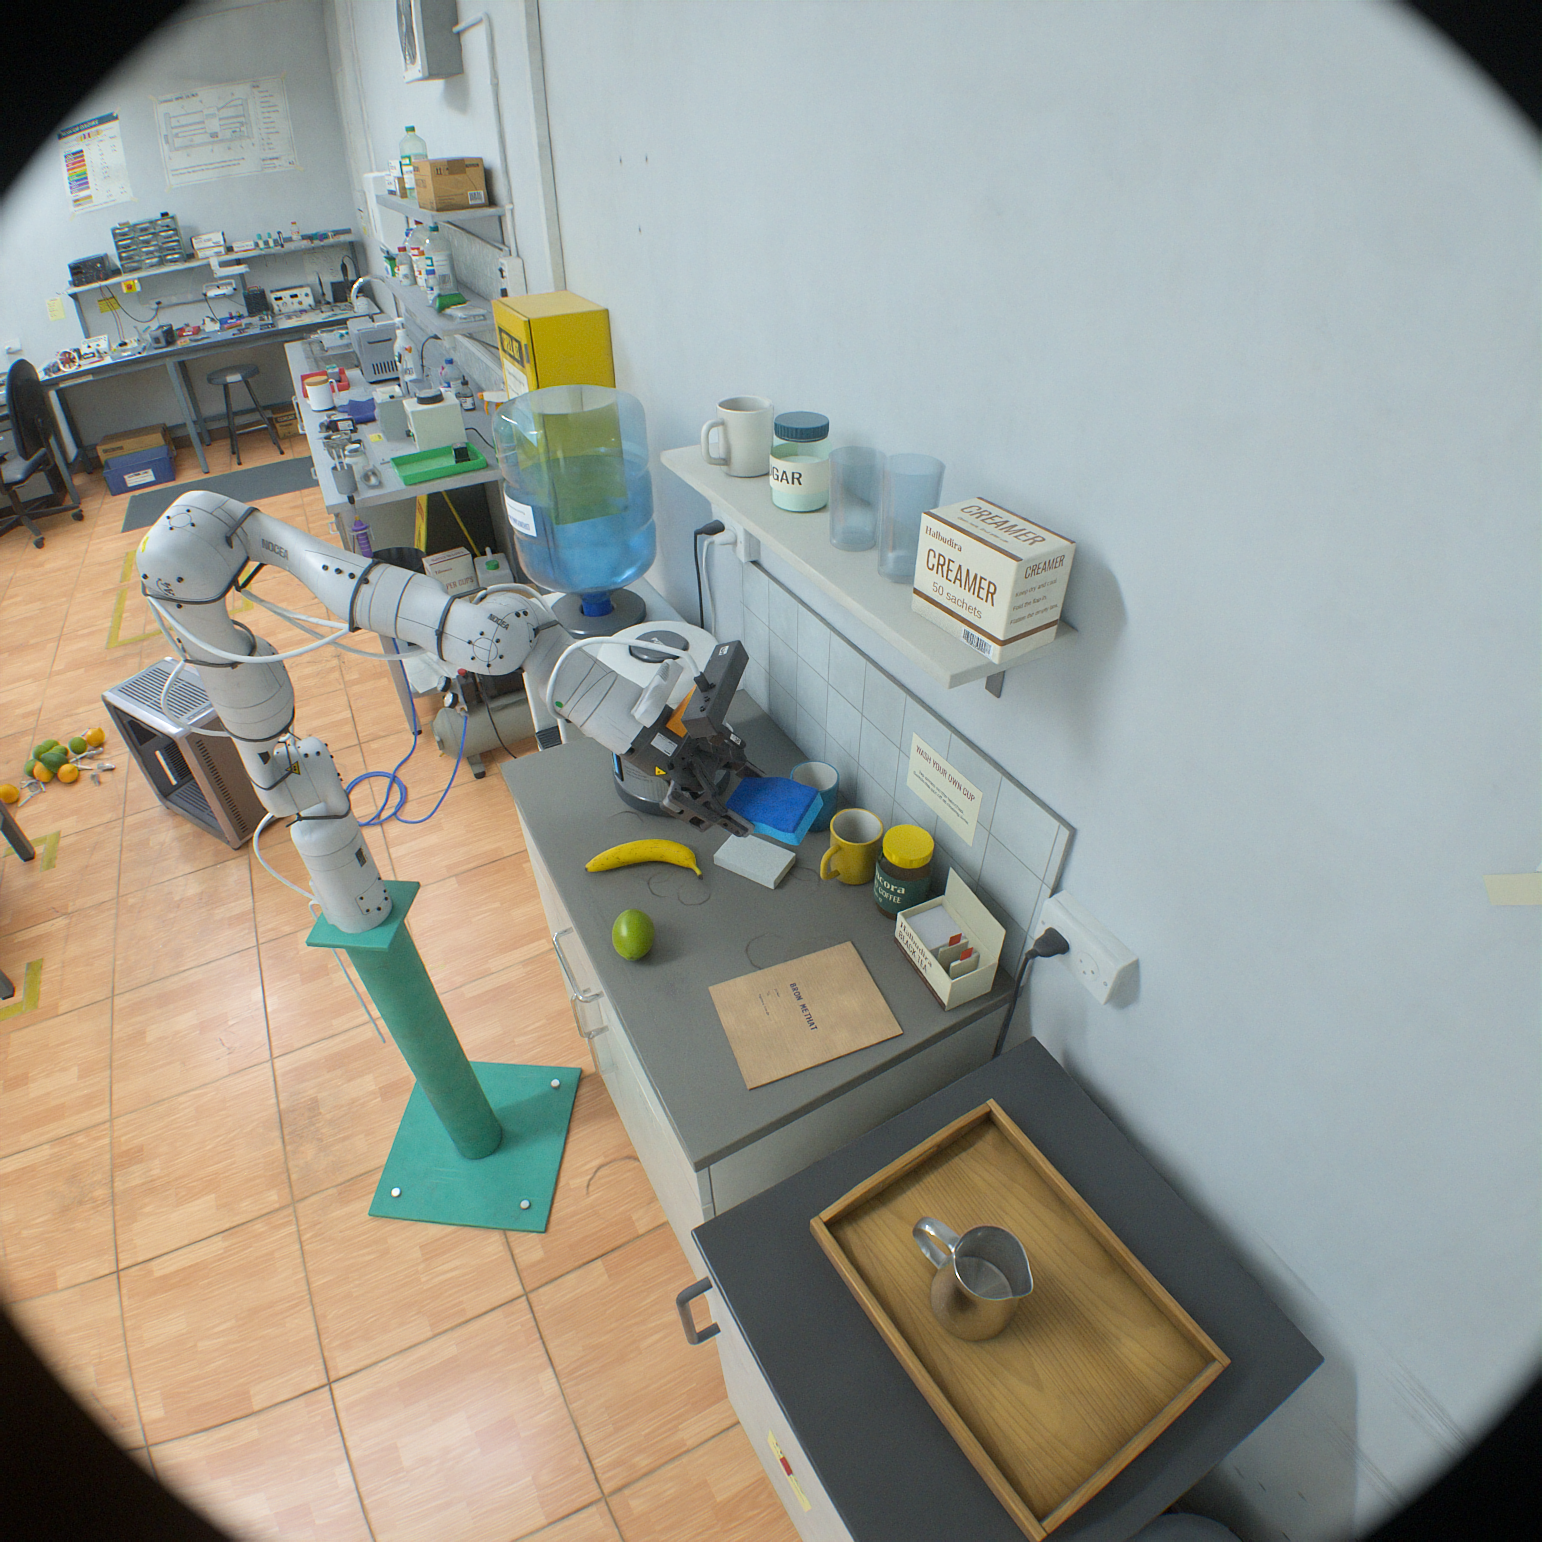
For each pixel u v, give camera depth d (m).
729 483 1.157
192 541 0.743
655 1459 1.341
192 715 2.243
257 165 4.750
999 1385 0.755
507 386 1.937
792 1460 0.857
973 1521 0.669
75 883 2.340
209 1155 1.730
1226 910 0.799
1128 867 0.903
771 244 1.118
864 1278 0.836
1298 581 0.632
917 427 0.980
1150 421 0.703
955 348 0.881
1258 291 0.580
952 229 0.824
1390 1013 0.666
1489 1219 0.619
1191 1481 0.684
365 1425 1.348
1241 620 0.689
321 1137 1.785
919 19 0.754
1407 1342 0.721
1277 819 0.717
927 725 1.141
